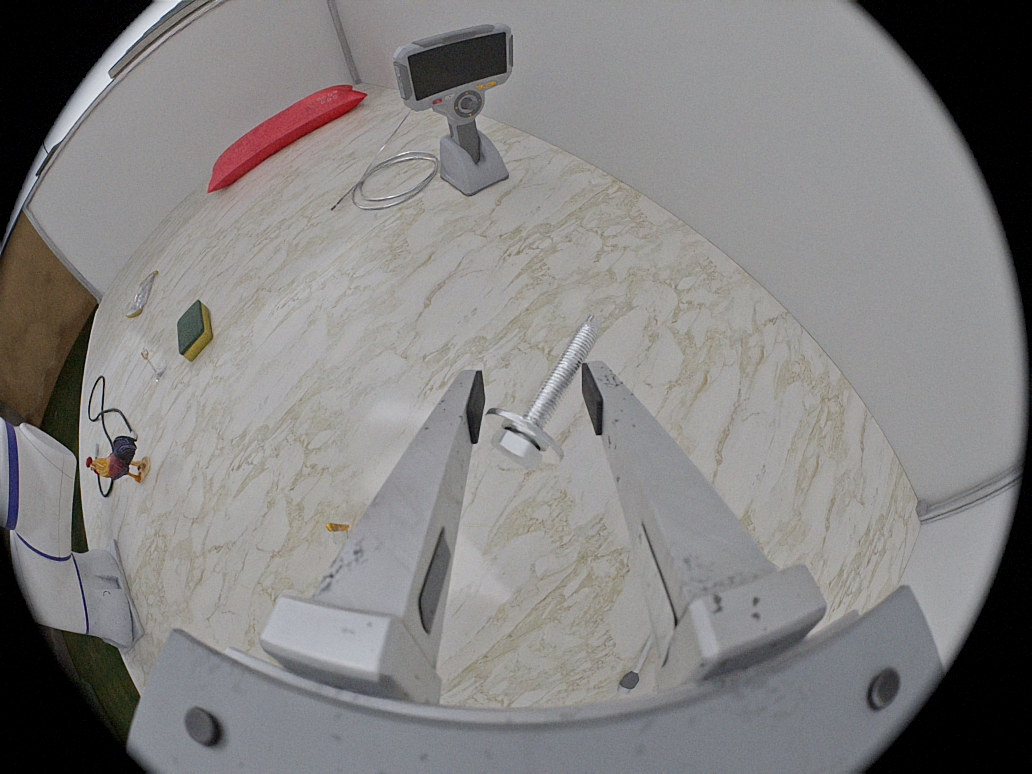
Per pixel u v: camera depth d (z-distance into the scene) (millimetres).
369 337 414
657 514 61
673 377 361
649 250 432
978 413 108
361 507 336
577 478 332
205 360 438
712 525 56
